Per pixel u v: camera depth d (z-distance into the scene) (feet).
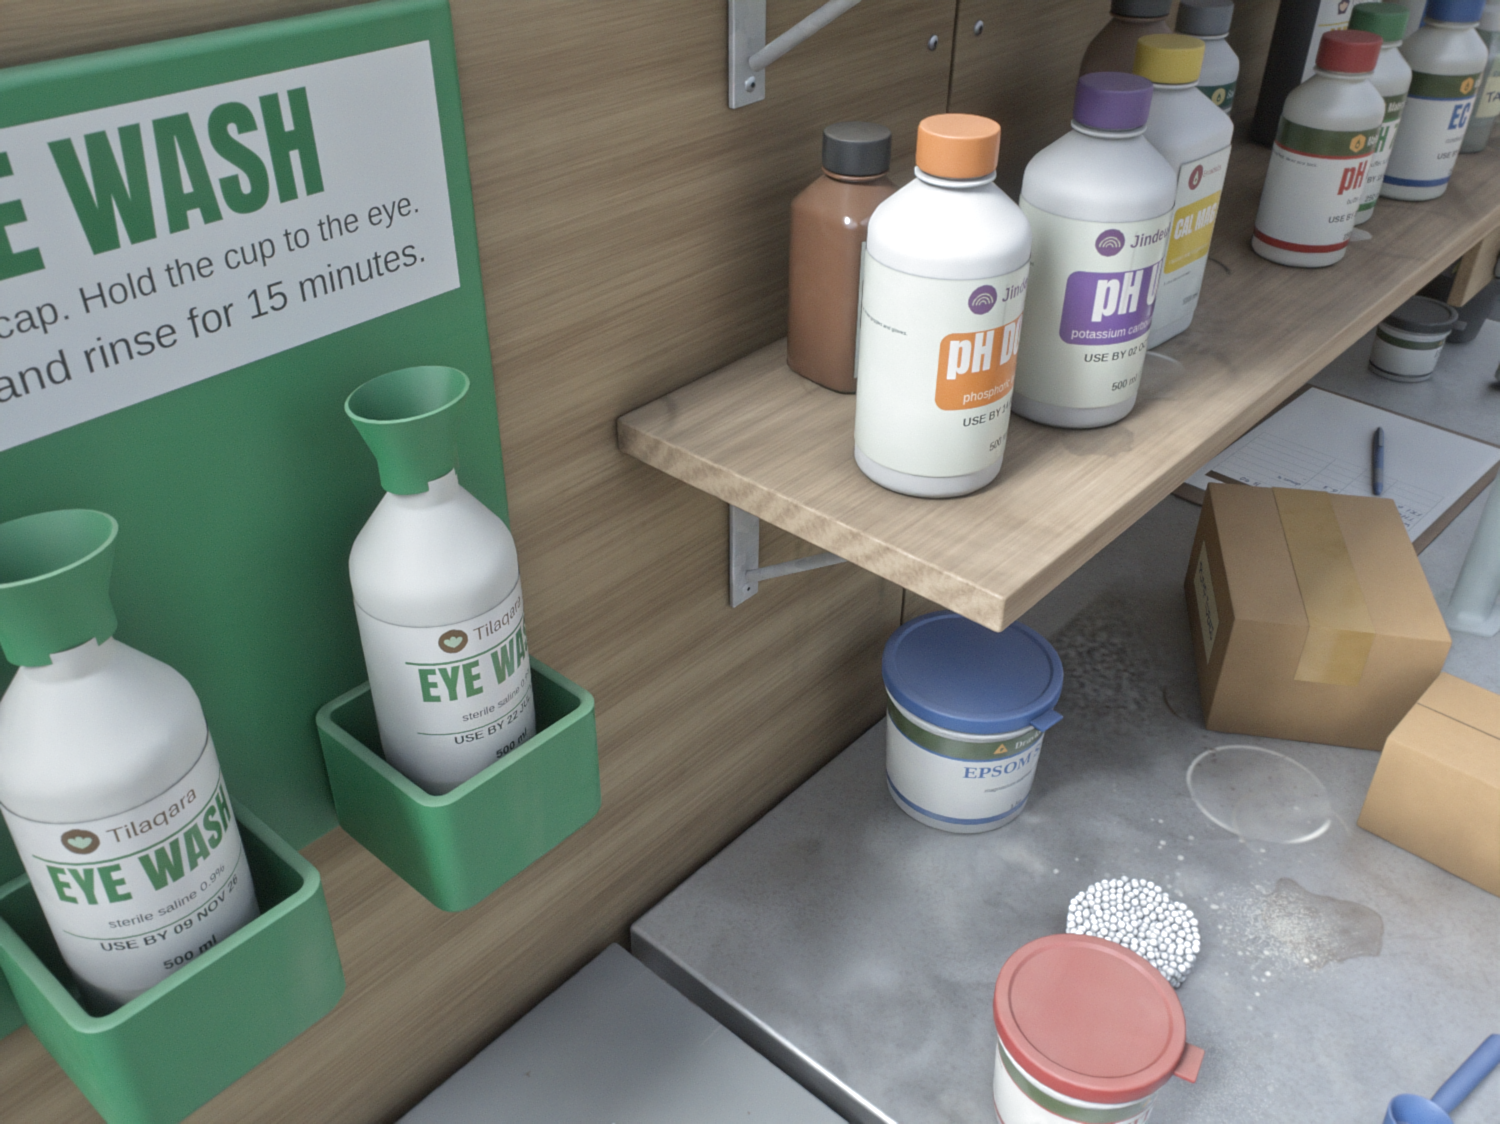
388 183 1.740
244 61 1.540
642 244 2.195
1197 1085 2.629
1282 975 2.847
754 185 2.350
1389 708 3.340
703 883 3.033
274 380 1.726
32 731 1.452
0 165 1.389
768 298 2.503
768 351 2.521
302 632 1.918
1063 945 2.519
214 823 1.609
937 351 1.936
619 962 2.852
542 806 1.994
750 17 2.161
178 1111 1.670
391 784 1.870
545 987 2.830
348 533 1.912
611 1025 2.724
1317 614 3.285
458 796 1.843
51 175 1.429
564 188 2.023
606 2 1.950
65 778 1.451
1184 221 2.391
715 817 3.100
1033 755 3.096
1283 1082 2.638
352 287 1.758
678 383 2.399
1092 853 3.122
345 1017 2.377
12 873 1.718
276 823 2.022
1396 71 2.889
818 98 2.392
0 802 1.509
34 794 1.457
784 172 2.399
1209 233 2.483
